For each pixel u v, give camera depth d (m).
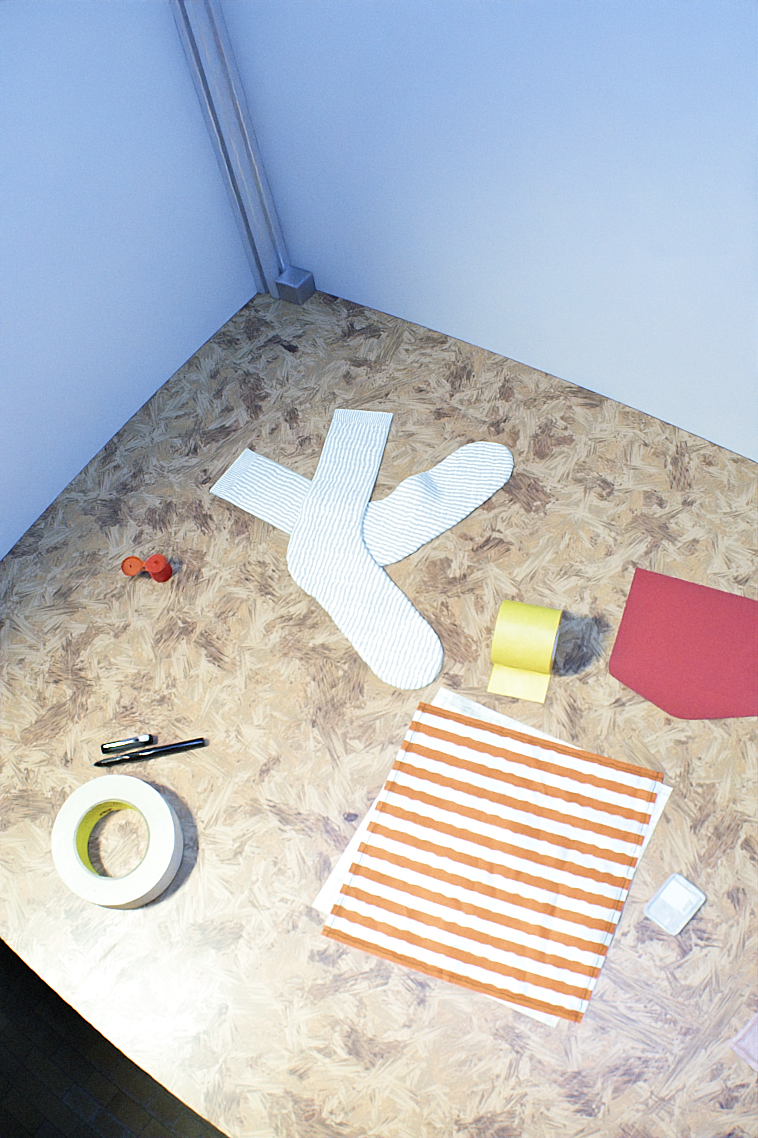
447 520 0.912
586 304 0.882
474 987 0.658
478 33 0.673
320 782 0.781
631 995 0.634
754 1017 0.599
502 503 0.920
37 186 0.781
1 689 0.881
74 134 0.785
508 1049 0.625
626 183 0.722
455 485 0.936
